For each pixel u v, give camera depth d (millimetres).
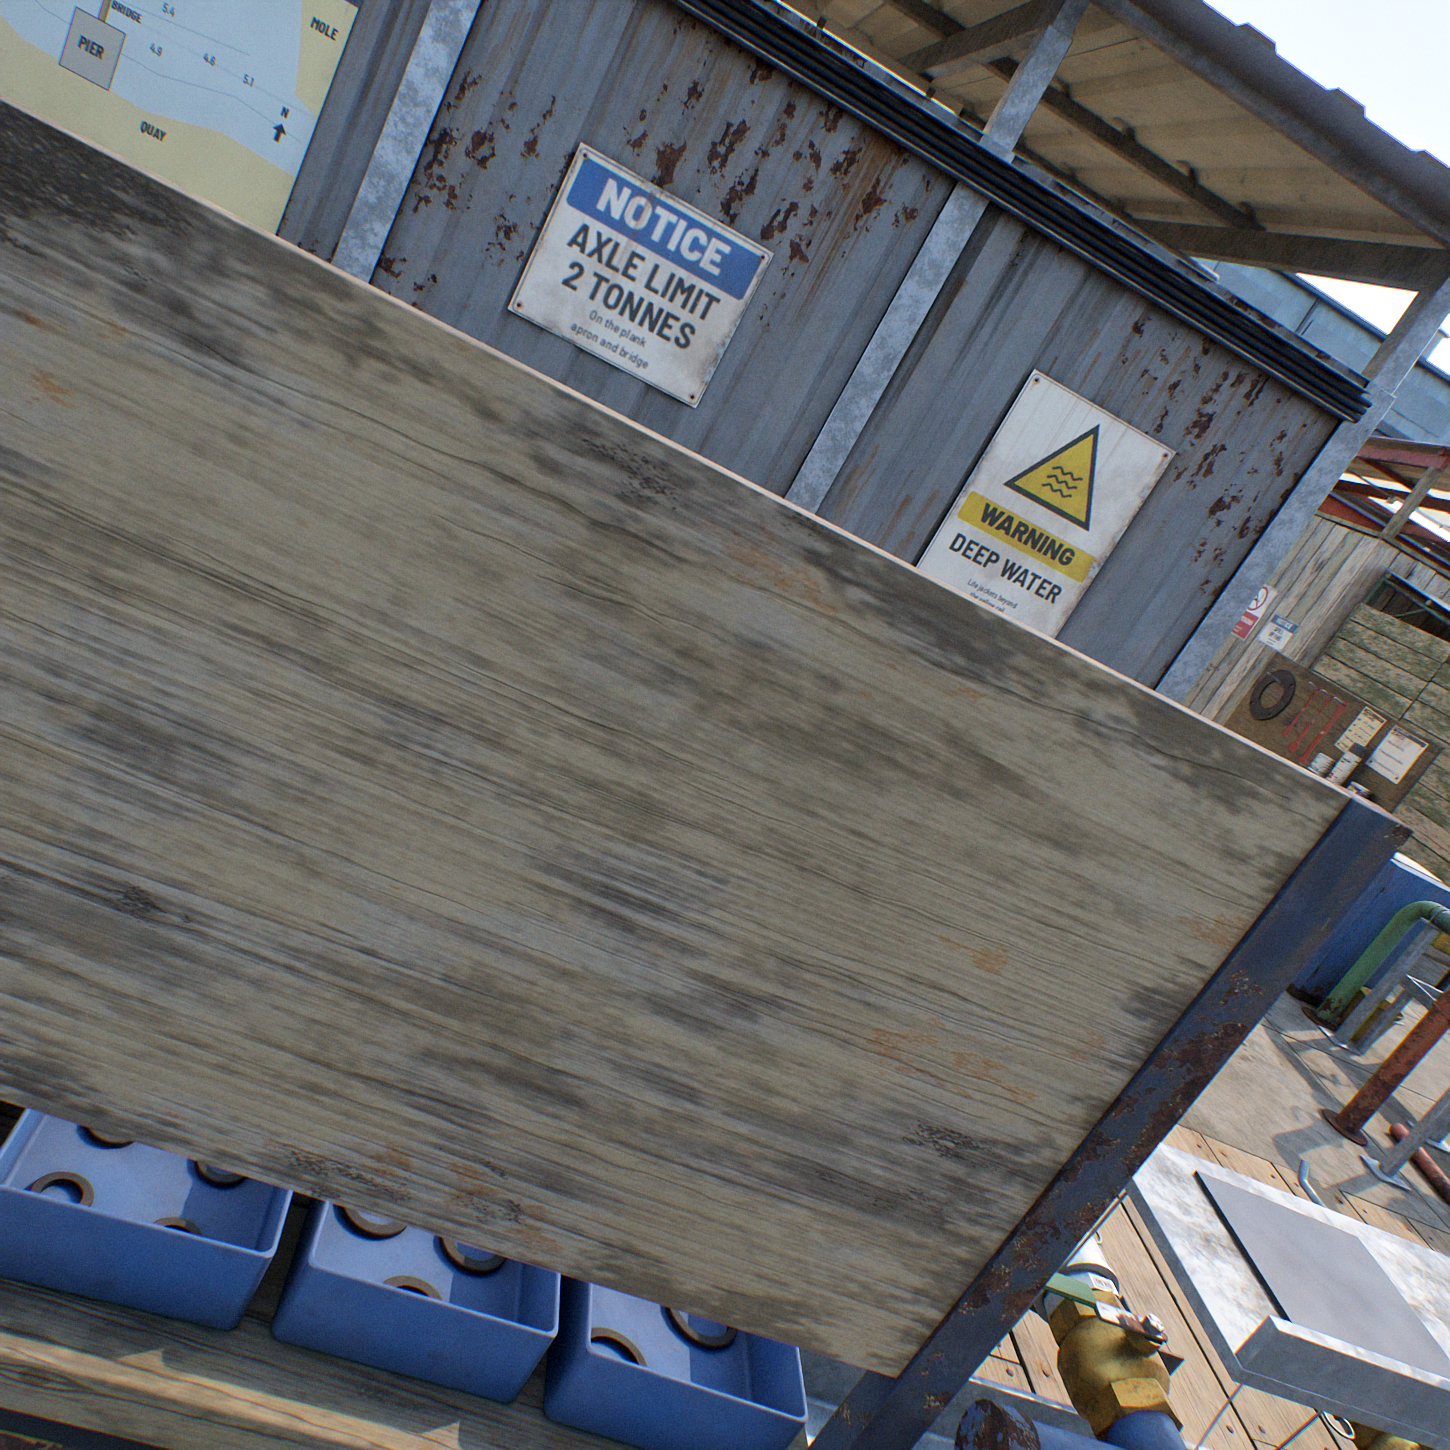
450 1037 590
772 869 568
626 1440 776
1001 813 566
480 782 537
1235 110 3068
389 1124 608
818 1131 634
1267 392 2921
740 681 528
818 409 2845
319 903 554
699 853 561
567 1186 634
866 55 3718
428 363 464
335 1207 830
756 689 530
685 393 2786
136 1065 581
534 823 547
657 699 528
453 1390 754
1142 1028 625
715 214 2643
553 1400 763
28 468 467
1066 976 607
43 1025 567
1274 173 3372
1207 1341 2821
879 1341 700
